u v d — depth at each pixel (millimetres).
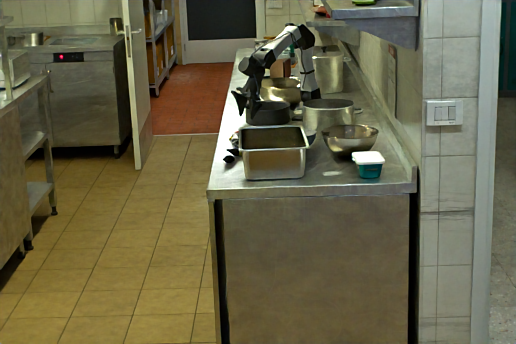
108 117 6775
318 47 6113
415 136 3099
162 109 8634
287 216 3091
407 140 3289
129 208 5739
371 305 3181
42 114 5474
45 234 5327
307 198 3070
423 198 3029
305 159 3128
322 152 3470
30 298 4432
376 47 4164
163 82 10029
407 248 3116
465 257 3088
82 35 7258
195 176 6380
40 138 5358
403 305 3179
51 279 4656
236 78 5095
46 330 4079
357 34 4943
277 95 4223
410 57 3153
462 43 2875
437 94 2925
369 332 3212
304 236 3111
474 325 3147
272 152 3099
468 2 2838
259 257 3136
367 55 4566
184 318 4142
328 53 4568
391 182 3057
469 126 2954
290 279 3158
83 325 4114
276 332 3219
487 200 3013
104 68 6668
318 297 3176
